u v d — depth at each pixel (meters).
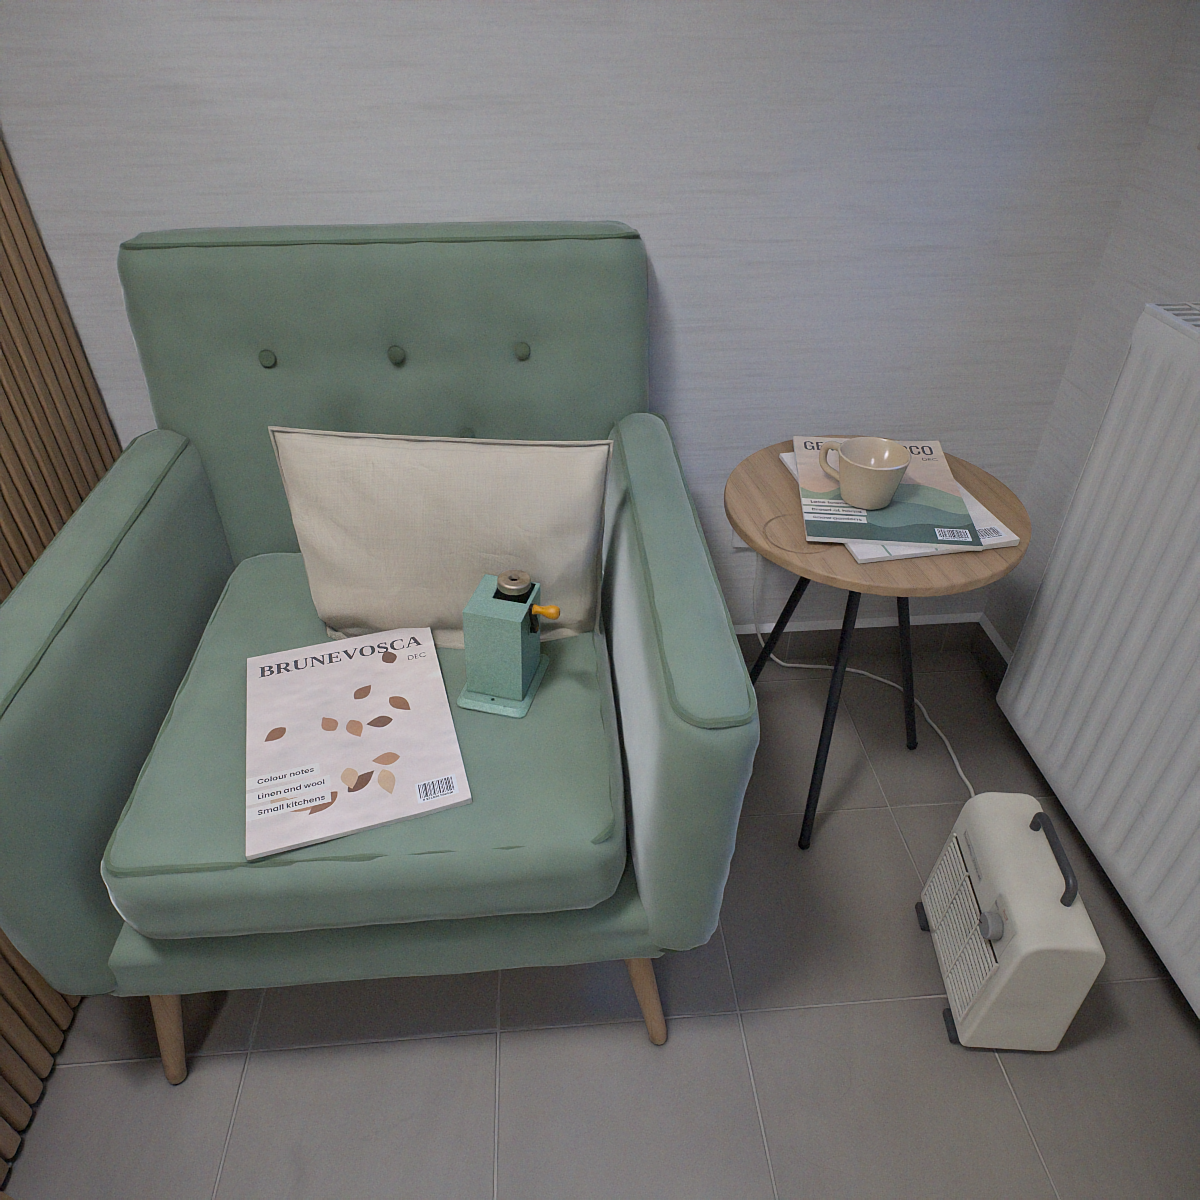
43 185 1.045
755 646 1.578
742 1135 0.958
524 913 0.856
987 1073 1.011
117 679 0.868
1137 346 0.948
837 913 1.180
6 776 0.697
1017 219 1.162
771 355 1.251
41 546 1.035
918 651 1.618
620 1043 1.039
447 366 1.090
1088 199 1.153
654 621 0.798
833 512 1.045
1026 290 1.222
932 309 1.228
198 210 1.075
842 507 1.054
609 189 1.098
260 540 1.180
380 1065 1.019
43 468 1.049
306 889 0.761
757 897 1.200
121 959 0.829
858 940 1.147
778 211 1.131
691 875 0.799
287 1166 0.934
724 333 1.225
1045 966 0.907
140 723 0.905
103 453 1.193
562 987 1.096
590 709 0.905
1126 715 1.000
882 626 1.573
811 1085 1.000
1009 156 1.113
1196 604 0.880
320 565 0.930
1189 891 0.916
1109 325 1.196
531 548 0.915
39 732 0.740
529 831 0.778
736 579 1.493
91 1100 0.989
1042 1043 1.004
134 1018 1.065
